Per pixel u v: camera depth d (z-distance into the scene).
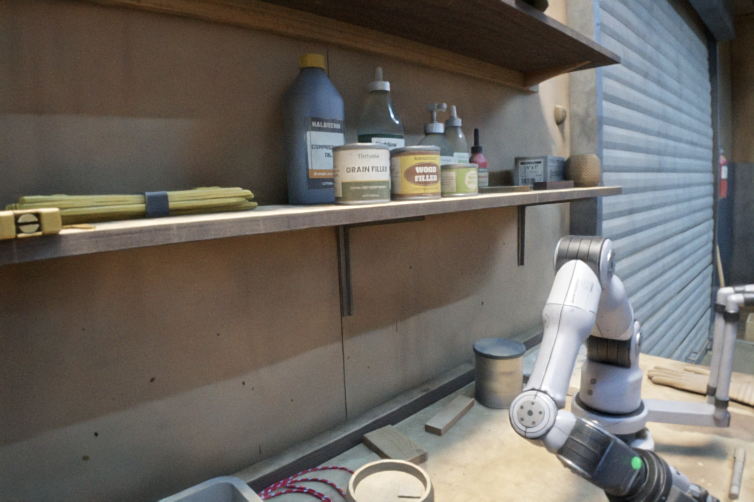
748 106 3.889
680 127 2.300
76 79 0.496
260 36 0.656
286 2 0.643
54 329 0.498
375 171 0.538
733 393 0.833
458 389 0.999
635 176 1.722
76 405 0.518
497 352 0.898
